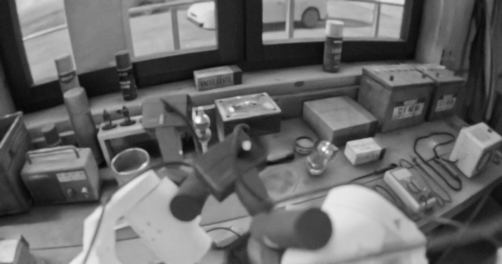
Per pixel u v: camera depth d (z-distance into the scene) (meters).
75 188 0.657
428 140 0.923
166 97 0.379
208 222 0.657
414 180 0.705
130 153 0.774
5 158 0.552
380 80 0.904
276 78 1.005
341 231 0.213
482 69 1.271
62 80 0.746
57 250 0.547
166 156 0.393
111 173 0.793
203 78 0.901
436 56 1.138
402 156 0.851
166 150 0.389
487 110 1.319
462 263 1.296
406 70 0.976
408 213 0.229
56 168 0.616
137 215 0.295
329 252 0.206
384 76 0.917
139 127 0.784
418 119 0.996
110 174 0.789
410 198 0.656
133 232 0.620
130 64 0.820
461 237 0.075
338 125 0.865
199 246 0.316
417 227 0.613
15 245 0.430
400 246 0.086
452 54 1.379
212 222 0.657
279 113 0.818
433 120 1.033
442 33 1.072
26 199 0.628
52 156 0.656
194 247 0.311
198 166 0.286
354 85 1.071
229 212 0.684
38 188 0.627
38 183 0.619
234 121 0.787
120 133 0.769
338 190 0.244
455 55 1.392
